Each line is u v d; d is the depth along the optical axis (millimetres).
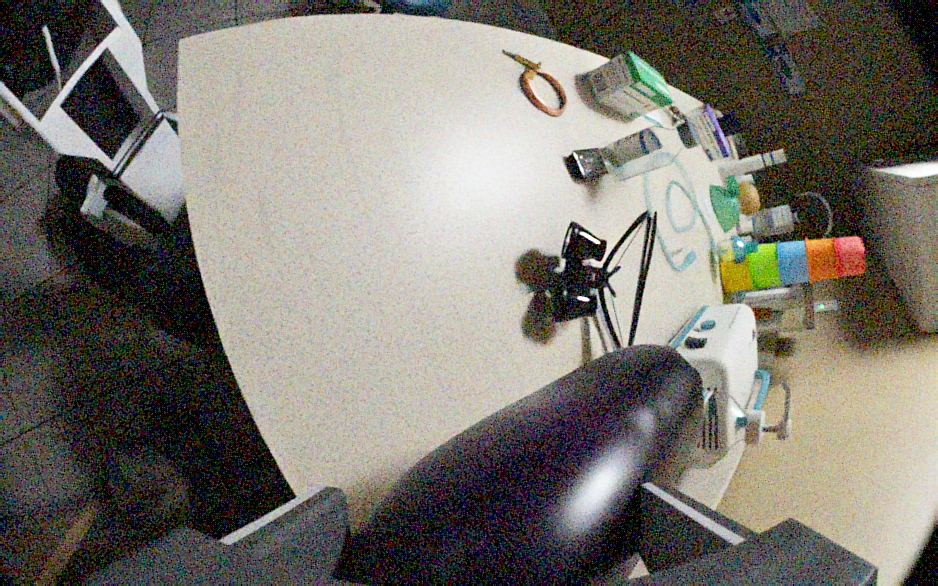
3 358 364
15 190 395
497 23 1612
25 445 375
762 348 566
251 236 183
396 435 218
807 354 462
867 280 480
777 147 984
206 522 624
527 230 289
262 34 182
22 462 340
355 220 217
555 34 1692
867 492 126
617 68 338
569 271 289
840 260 326
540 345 286
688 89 1250
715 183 630
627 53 318
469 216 261
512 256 278
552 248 302
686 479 376
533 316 284
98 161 218
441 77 260
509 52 301
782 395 420
